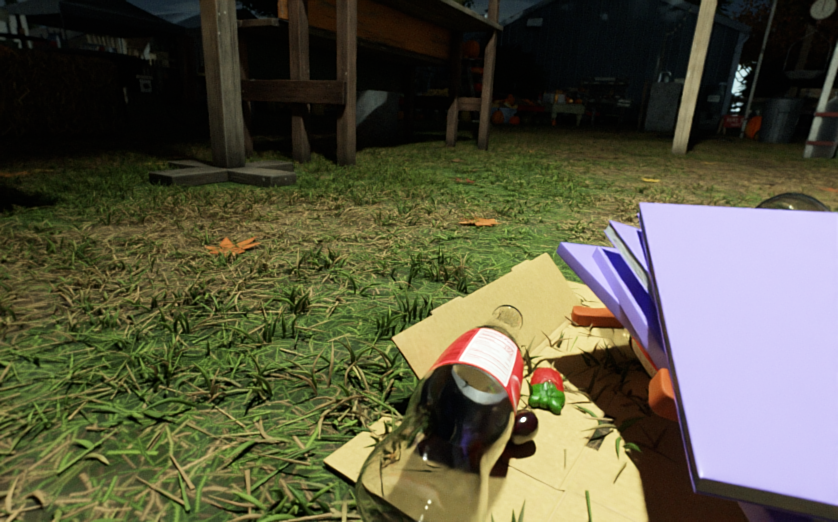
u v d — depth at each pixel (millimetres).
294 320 420
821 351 214
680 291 258
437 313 354
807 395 194
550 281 494
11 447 274
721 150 3618
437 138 3173
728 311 242
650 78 16490
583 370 386
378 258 649
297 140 1579
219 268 577
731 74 15299
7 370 342
